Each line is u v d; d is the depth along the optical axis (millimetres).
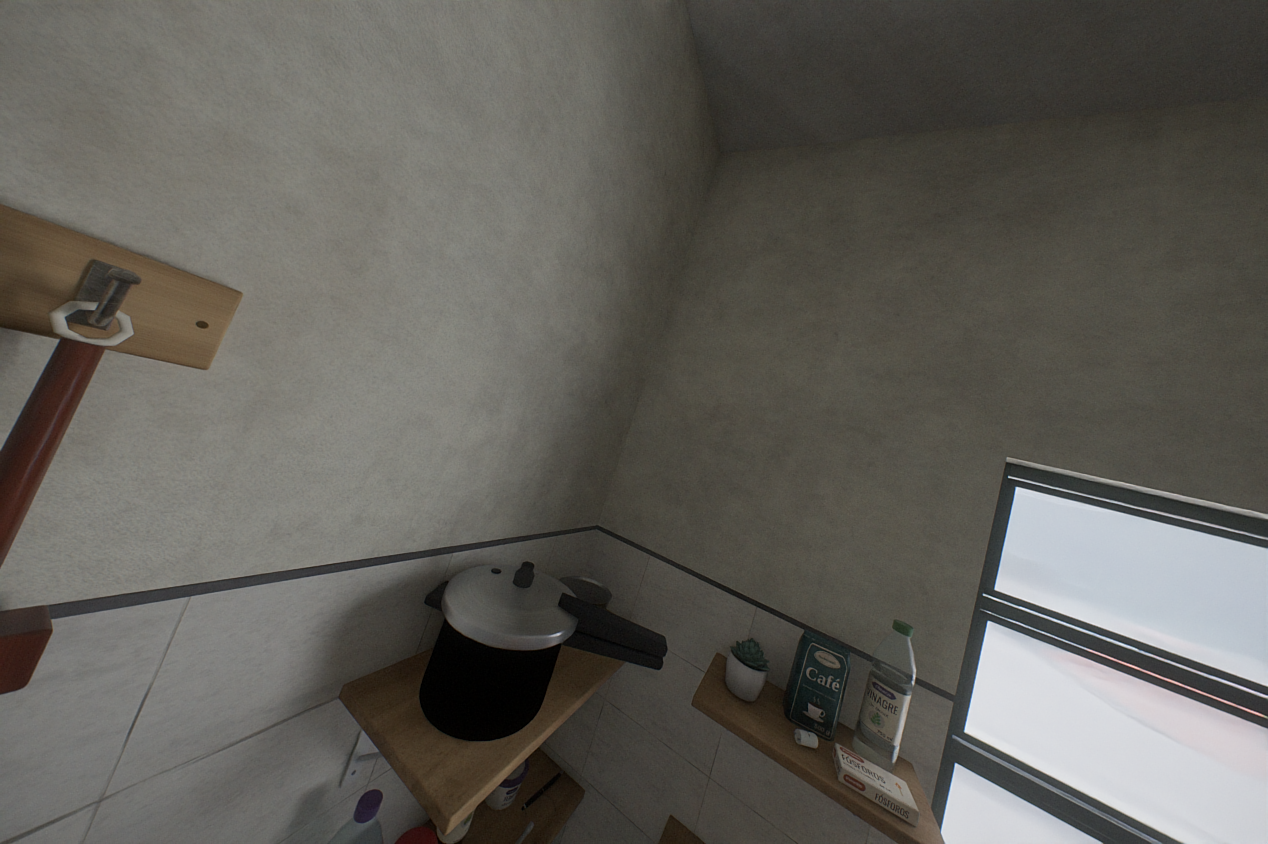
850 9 744
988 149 856
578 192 671
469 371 560
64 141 245
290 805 482
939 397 783
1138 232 711
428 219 456
